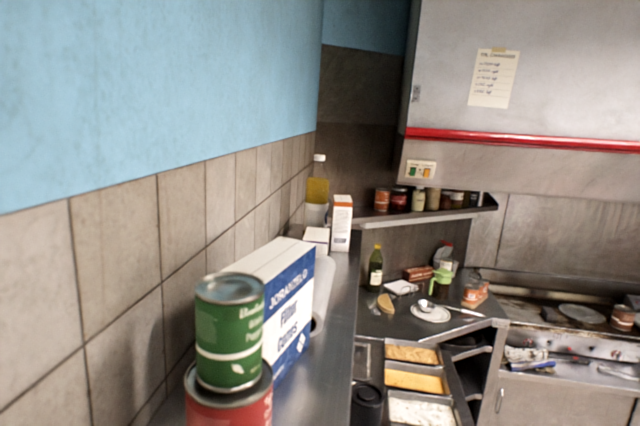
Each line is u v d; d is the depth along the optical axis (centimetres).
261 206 101.3
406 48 194.7
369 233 224.5
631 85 142.5
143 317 48.5
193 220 60.5
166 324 54.8
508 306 249.5
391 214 203.4
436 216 225.6
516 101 149.8
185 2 51.0
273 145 107.6
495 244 265.0
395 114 210.9
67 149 33.4
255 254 58.9
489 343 211.2
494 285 266.8
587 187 161.2
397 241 236.4
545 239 258.4
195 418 41.4
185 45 52.2
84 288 37.2
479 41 146.7
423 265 252.8
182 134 54.0
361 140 205.2
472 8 144.3
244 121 80.4
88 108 35.4
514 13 142.6
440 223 249.8
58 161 32.5
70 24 32.3
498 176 164.7
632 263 253.4
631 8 136.8
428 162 164.2
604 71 142.7
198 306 40.2
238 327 39.7
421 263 251.4
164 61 47.4
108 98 37.9
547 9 140.7
